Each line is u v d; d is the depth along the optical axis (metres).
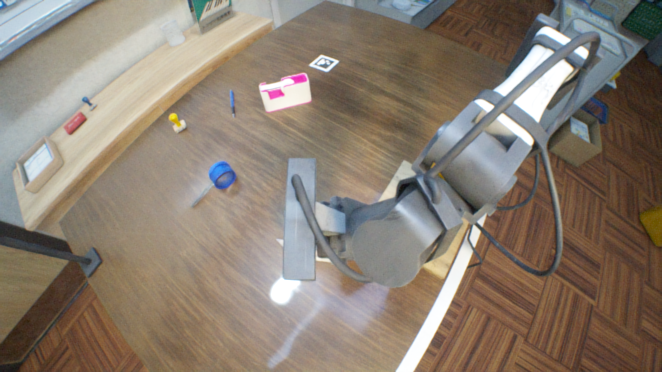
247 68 0.793
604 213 1.331
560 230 0.178
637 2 1.326
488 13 2.715
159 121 0.693
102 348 1.008
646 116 1.849
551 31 0.199
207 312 0.442
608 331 0.978
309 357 0.407
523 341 1.018
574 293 1.104
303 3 1.629
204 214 0.543
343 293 0.463
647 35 1.436
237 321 0.436
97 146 0.669
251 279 0.476
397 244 0.162
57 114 0.712
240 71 0.787
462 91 0.727
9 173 0.635
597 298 1.073
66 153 0.663
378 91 0.718
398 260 0.165
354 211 0.288
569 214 1.342
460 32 2.378
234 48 0.925
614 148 1.617
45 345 0.978
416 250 0.154
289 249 0.213
